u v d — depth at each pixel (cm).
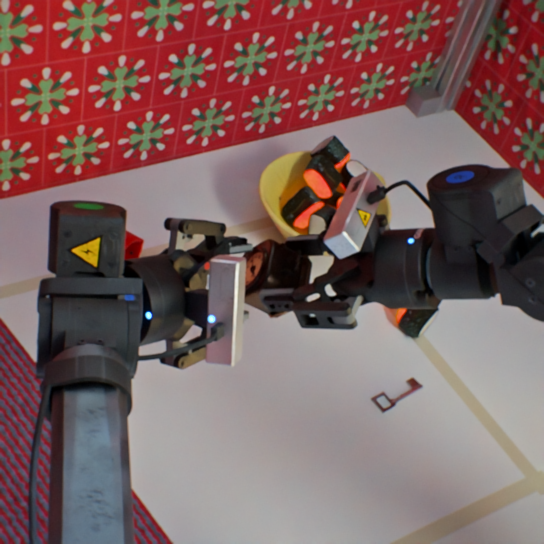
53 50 117.9
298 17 135.5
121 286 72.3
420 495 112.3
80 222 72.7
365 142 154.7
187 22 125.6
